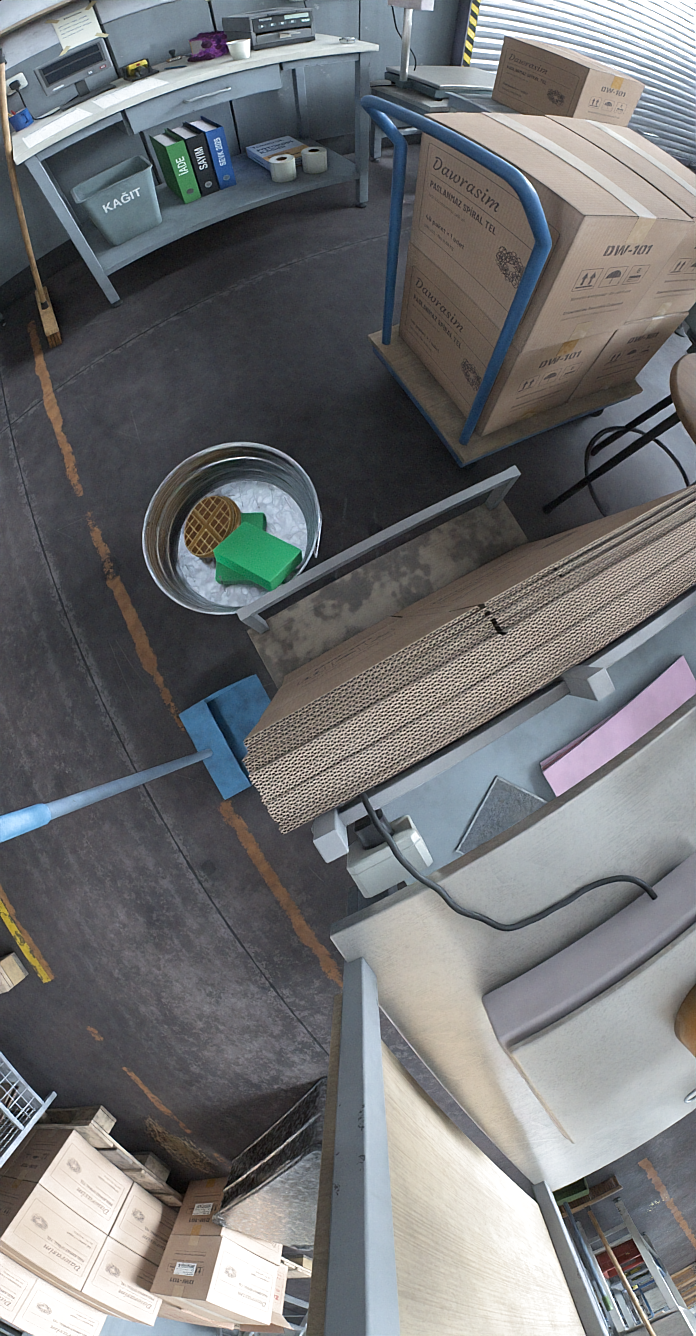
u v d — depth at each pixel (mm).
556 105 560
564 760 1011
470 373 907
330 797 469
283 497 1254
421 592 1124
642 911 372
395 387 1268
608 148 371
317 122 1073
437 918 408
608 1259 738
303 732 469
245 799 1227
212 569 1248
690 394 633
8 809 1225
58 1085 1181
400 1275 106
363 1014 312
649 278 532
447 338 888
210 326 1281
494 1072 400
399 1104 291
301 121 1009
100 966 1206
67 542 1255
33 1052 1187
